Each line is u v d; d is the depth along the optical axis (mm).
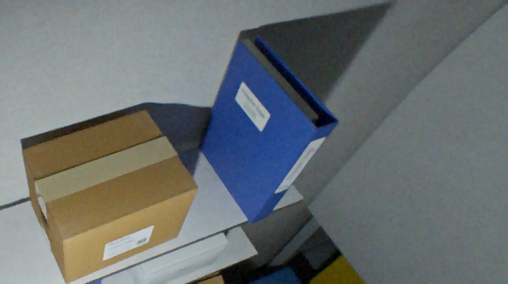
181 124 995
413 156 1419
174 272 1134
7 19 603
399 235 1559
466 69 1230
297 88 759
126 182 758
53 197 733
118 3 656
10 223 928
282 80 759
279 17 833
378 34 1026
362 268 1766
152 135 819
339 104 1244
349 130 1431
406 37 1090
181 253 1084
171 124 978
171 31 747
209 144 1010
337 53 1020
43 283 860
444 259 1445
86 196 739
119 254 855
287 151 769
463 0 1059
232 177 962
